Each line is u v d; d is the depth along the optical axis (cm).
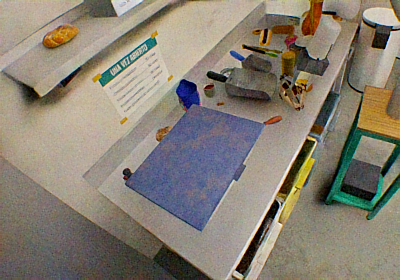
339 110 122.1
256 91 98.1
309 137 111.7
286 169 78.5
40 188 63.8
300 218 151.9
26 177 60.7
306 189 163.7
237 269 101.9
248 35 142.2
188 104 100.4
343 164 116.3
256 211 71.7
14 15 52.7
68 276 24.4
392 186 108.0
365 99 103.6
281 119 91.2
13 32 54.1
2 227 21.8
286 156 81.7
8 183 39.3
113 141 93.1
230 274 63.1
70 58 45.5
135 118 98.4
